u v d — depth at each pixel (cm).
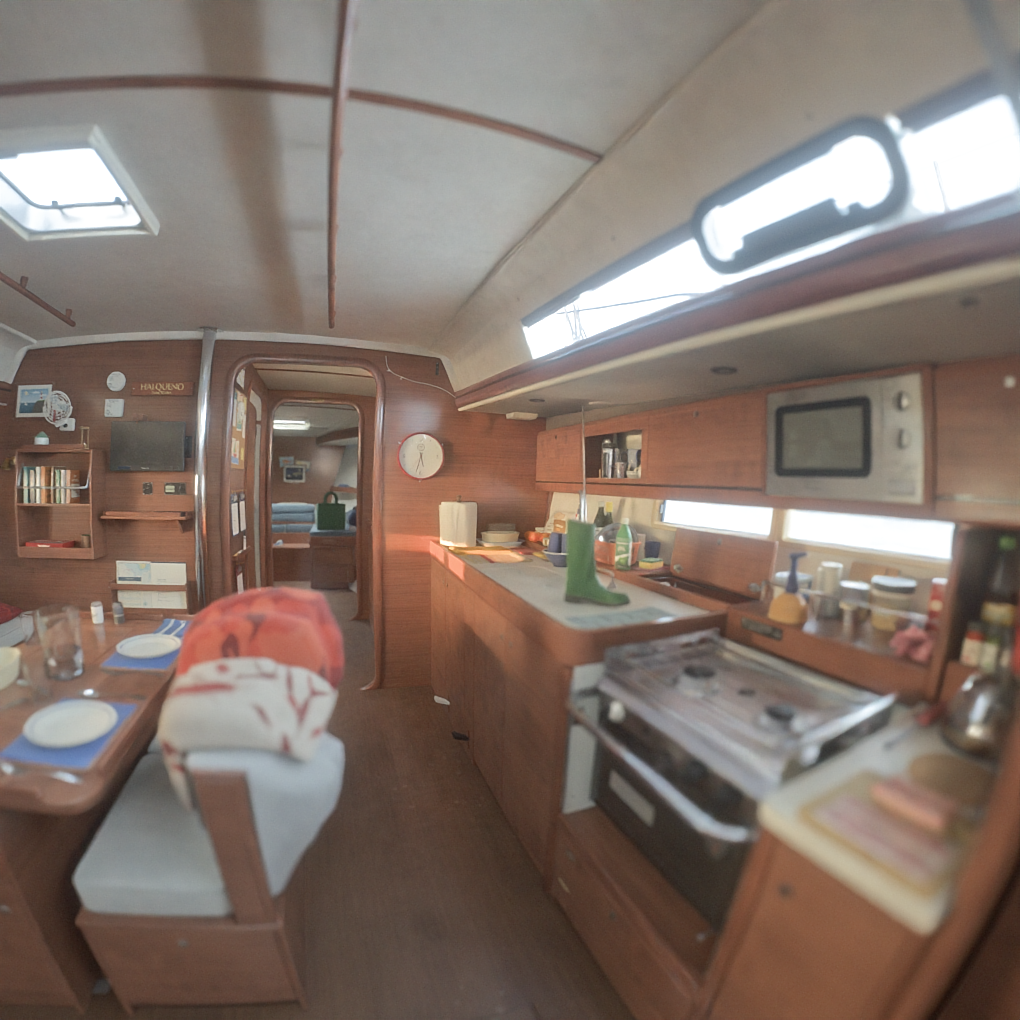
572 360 148.5
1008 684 45.3
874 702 73.6
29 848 55.5
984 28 22.2
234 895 64.7
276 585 505.7
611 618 127.4
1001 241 37.4
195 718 67.9
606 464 220.4
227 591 232.7
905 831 37.9
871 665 83.7
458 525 255.7
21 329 162.5
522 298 166.7
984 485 69.9
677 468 169.4
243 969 64.7
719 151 72.6
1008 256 37.7
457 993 80.2
